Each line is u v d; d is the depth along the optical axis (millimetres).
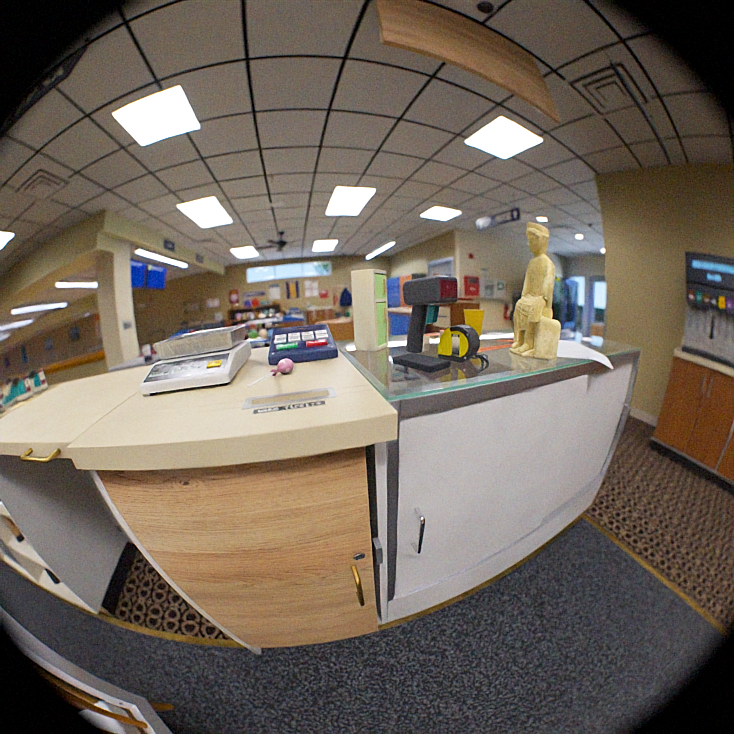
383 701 333
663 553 445
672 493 728
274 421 288
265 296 8064
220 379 414
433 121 1436
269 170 2154
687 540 385
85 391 417
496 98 972
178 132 1010
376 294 620
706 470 615
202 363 434
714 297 546
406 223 4800
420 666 457
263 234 4712
